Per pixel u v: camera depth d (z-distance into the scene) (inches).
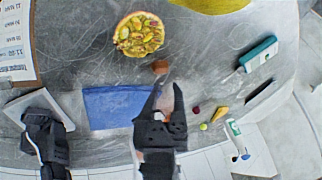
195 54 8.49
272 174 48.68
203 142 27.30
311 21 28.50
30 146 4.67
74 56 5.05
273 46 8.08
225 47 8.56
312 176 35.12
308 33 34.23
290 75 19.24
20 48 2.20
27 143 4.56
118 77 7.95
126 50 5.85
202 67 10.02
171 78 10.06
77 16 3.34
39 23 2.24
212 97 15.65
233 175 27.53
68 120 8.64
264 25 6.85
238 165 32.89
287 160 52.04
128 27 4.72
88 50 5.25
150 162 4.25
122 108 10.51
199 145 25.99
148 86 9.82
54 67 4.77
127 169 16.19
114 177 14.34
